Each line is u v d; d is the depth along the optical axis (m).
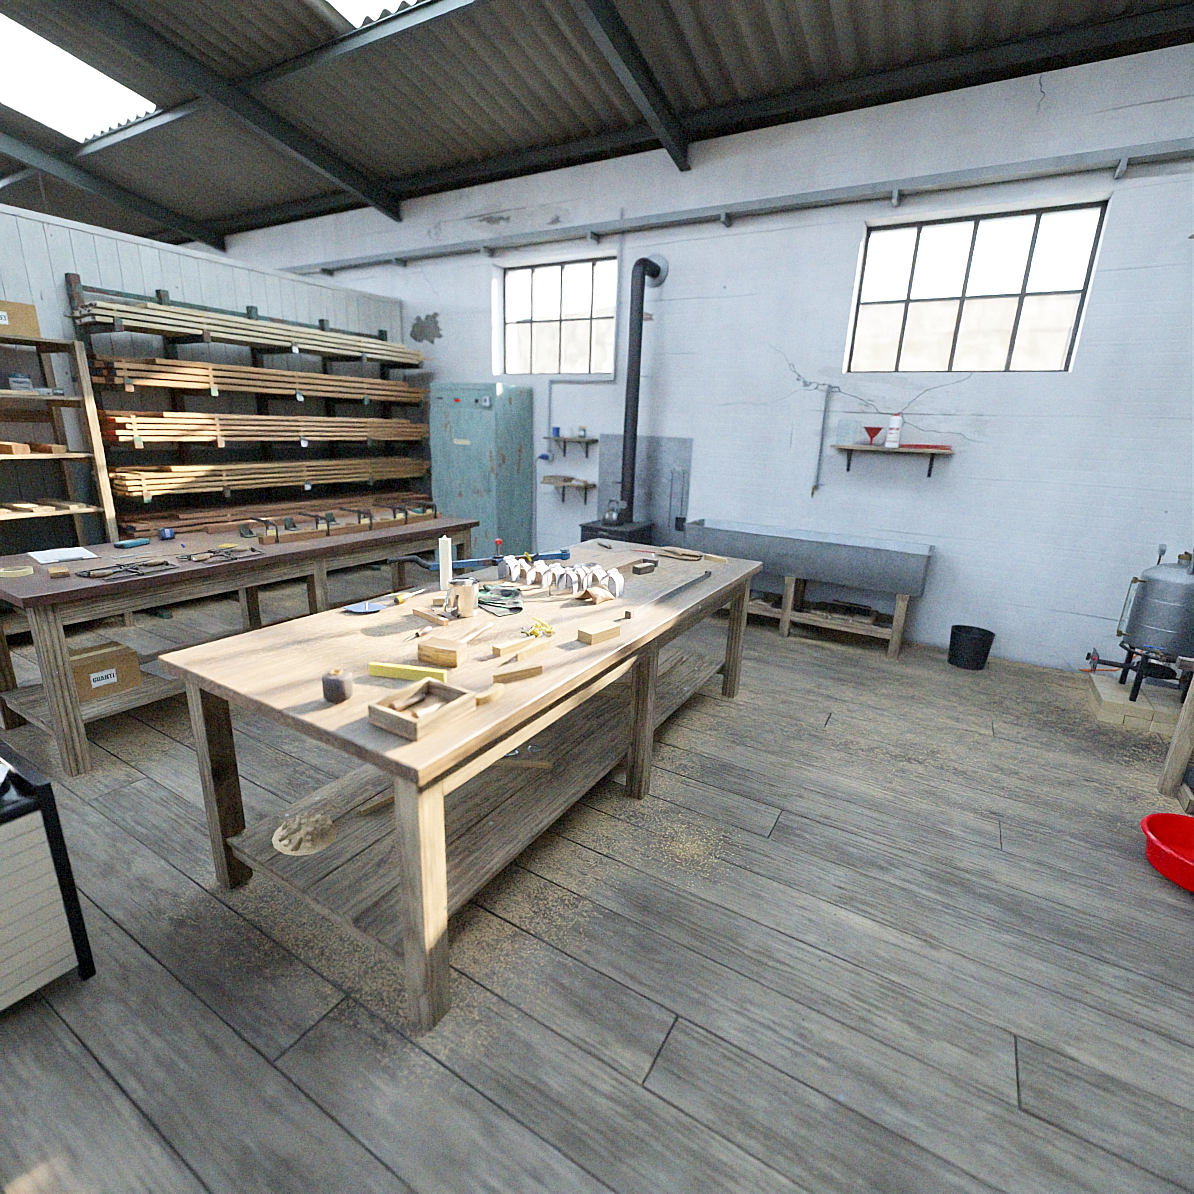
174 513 4.644
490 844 2.003
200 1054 1.513
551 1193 1.269
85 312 3.962
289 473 5.259
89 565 2.824
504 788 2.309
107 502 4.150
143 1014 1.607
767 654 4.353
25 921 1.552
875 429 4.393
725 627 4.912
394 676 1.751
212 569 2.912
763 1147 1.365
